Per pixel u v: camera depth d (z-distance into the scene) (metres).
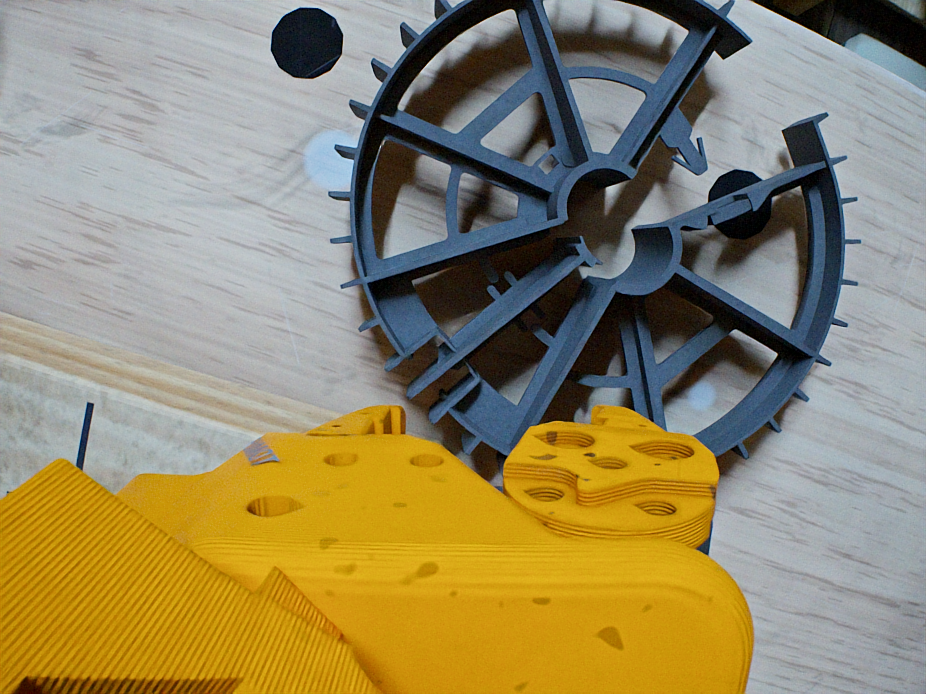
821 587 0.203
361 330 0.162
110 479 0.149
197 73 0.174
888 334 0.193
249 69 0.175
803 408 0.194
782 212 0.186
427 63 0.162
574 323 0.171
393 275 0.168
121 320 0.182
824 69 0.181
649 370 0.169
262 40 0.174
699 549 0.061
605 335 0.189
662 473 0.064
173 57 0.173
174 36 0.172
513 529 0.054
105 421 0.148
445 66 0.177
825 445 0.196
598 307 0.158
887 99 0.183
